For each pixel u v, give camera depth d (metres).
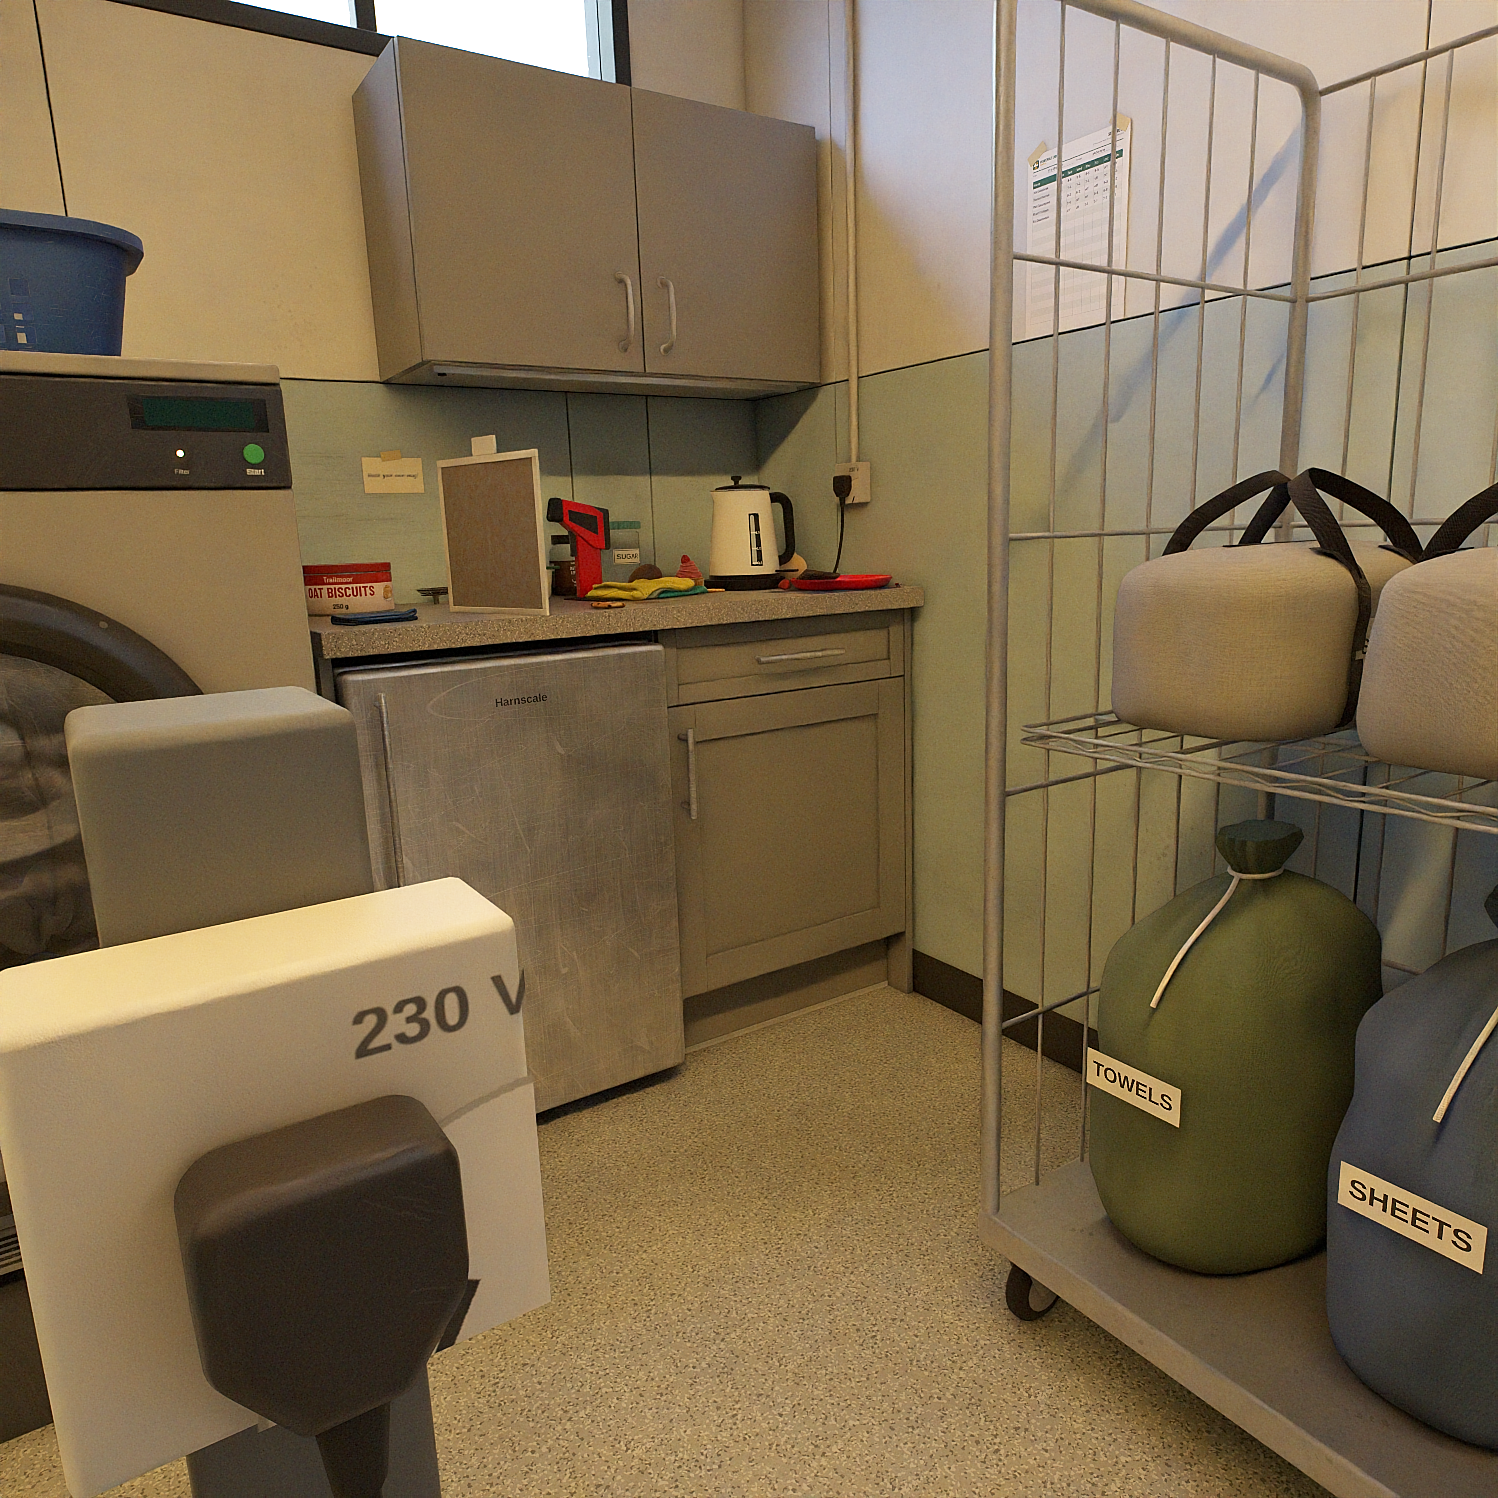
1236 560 1.078
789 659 2.018
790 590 2.208
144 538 1.178
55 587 1.139
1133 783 1.836
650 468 2.485
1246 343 1.561
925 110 2.018
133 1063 0.169
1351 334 1.438
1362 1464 0.984
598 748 1.825
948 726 2.200
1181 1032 1.176
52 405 1.111
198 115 1.890
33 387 1.100
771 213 2.219
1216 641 1.072
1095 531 1.285
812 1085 2.012
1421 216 1.349
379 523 2.164
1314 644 1.058
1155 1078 1.177
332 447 2.094
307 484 2.079
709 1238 1.585
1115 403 1.760
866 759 2.230
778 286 2.254
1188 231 1.612
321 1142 0.174
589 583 2.169
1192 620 1.093
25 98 1.754
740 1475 1.185
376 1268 0.172
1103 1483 1.160
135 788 0.194
